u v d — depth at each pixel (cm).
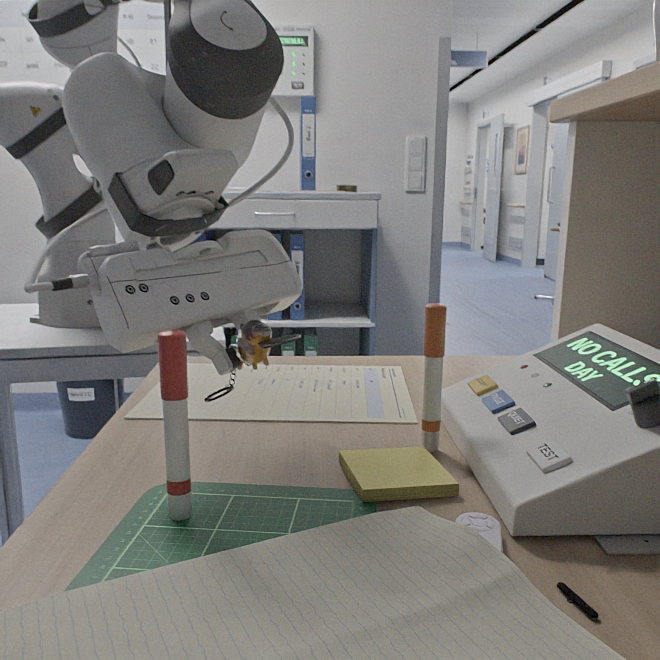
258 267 60.2
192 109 56.3
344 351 277.0
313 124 219.0
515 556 40.3
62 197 100.6
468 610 34.8
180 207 55.8
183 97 55.8
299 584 36.8
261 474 51.8
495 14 582.5
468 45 704.5
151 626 33.1
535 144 830.0
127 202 54.3
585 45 673.3
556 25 618.7
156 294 51.7
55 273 103.9
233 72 52.6
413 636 32.7
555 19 576.7
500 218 964.0
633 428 44.1
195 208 57.2
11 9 247.7
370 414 65.4
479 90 1008.0
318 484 50.1
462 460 54.8
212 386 74.5
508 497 43.0
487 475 47.7
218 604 34.9
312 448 57.2
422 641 32.5
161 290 52.2
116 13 93.0
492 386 60.0
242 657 30.9
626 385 50.0
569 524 41.9
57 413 283.2
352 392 72.6
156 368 82.8
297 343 275.4
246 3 55.2
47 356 91.7
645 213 84.8
